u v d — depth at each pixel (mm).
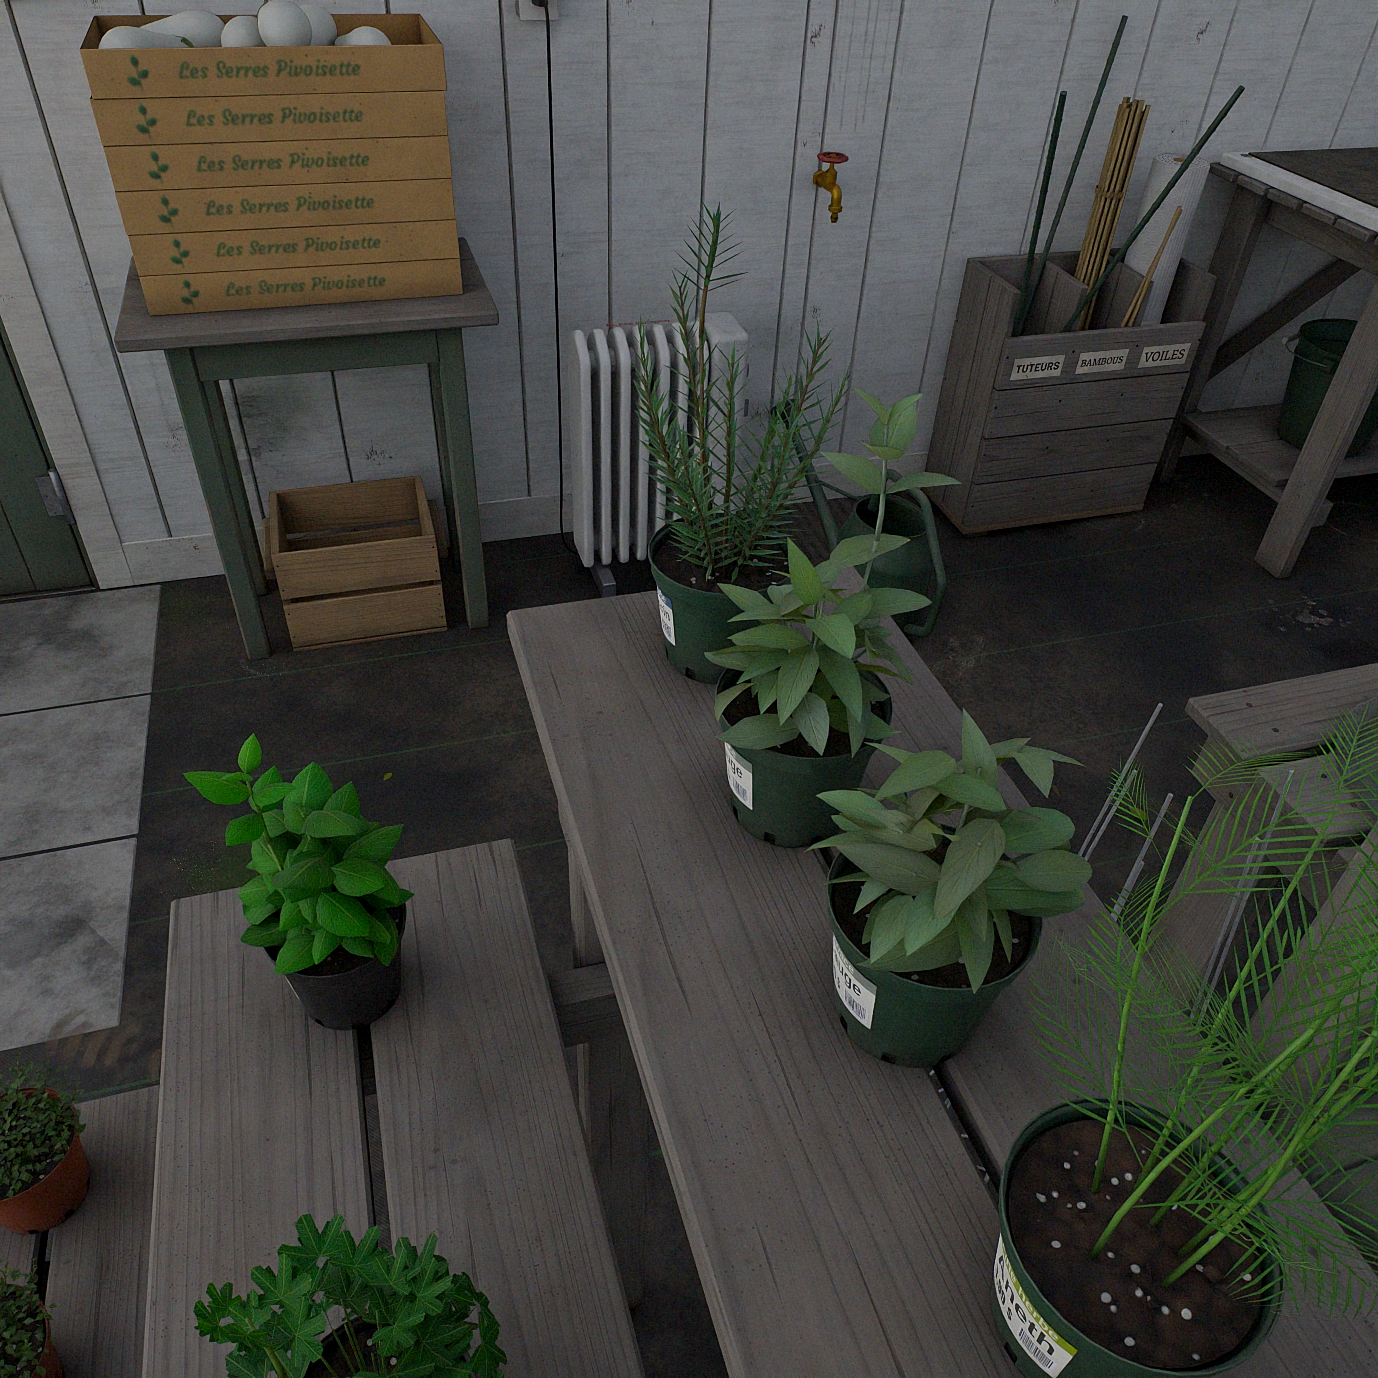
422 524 2406
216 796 667
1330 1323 461
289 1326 454
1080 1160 434
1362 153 2609
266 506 2465
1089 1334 383
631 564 2637
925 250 2547
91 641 2322
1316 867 1062
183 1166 734
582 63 2095
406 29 1931
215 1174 730
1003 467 2671
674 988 573
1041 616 2545
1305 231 2514
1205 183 2653
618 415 2233
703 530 685
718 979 578
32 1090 937
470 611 2381
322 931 750
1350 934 477
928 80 2306
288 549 2422
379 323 1884
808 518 2826
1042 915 496
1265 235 2798
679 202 2312
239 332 1826
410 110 1772
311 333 1861
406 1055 803
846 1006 539
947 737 732
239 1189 724
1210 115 2545
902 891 481
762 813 635
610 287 2391
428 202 1865
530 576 2580
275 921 774
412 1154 747
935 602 2264
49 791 1990
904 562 2292
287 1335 502
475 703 2228
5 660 2262
